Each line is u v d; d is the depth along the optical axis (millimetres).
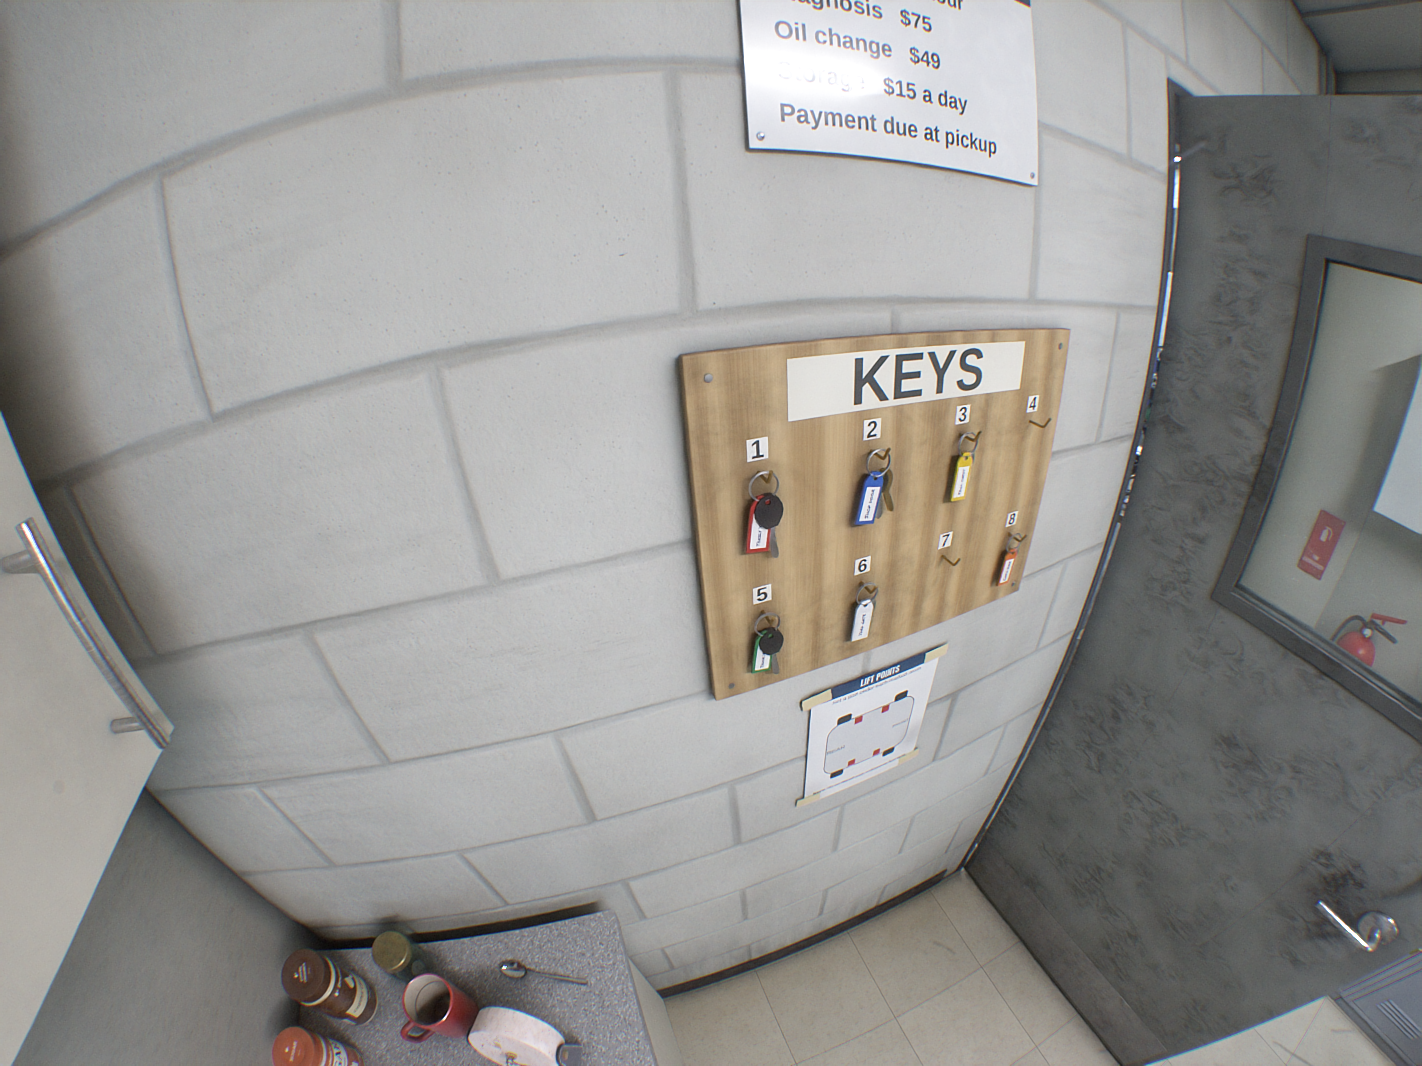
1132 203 495
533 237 329
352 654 408
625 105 306
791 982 1130
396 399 341
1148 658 742
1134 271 544
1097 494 708
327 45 209
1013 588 686
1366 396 804
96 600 276
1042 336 507
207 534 313
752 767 677
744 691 573
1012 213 448
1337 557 963
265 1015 361
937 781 933
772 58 314
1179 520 657
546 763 546
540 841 608
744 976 1157
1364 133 236
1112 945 792
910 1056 887
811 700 644
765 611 530
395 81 244
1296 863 424
